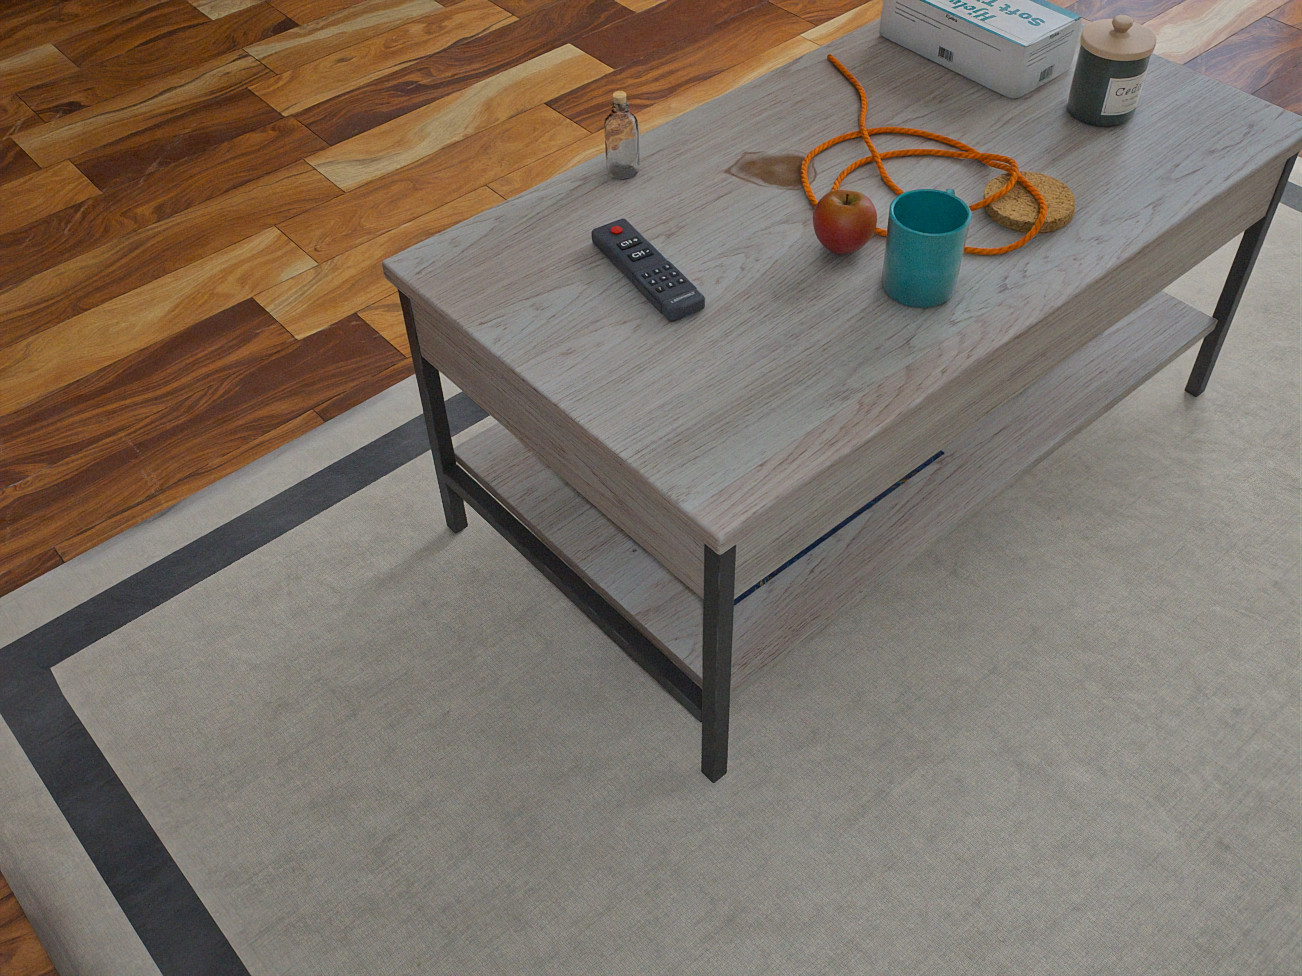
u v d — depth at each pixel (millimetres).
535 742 1514
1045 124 1581
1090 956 1326
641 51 2616
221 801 1471
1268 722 1509
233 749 1517
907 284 1328
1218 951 1326
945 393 1281
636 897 1380
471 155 2371
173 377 1972
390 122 2455
